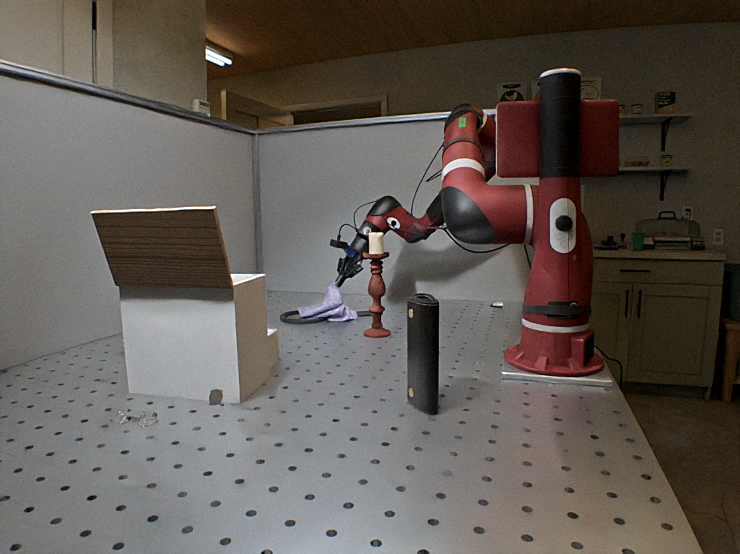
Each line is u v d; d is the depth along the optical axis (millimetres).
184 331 818
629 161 2911
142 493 537
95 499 520
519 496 527
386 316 1495
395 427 718
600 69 3058
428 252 1776
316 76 3815
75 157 1149
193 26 1876
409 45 3431
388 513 510
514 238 999
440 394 846
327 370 987
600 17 2826
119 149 1287
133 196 1347
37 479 558
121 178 1300
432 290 1789
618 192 3120
